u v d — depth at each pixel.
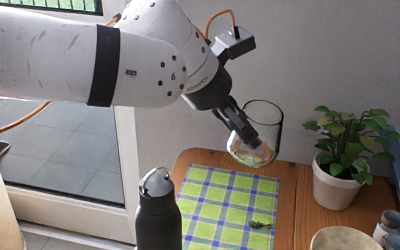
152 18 0.455
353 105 0.906
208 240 0.792
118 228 1.639
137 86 0.386
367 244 0.734
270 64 0.901
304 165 0.997
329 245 0.755
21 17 0.352
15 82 0.350
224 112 0.572
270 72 0.912
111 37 0.365
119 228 1.638
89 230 1.696
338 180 0.804
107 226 1.650
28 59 0.345
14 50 0.339
